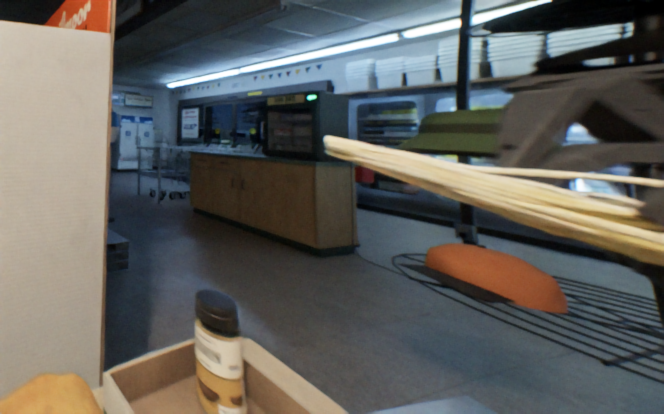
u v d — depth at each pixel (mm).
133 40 5305
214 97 8589
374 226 4283
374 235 3848
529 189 195
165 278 2256
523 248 3994
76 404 170
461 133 984
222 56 6141
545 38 4209
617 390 1787
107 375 330
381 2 3852
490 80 4359
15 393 188
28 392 180
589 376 1847
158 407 342
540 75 260
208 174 4040
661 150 221
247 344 456
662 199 177
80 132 540
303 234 3005
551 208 191
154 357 361
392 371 1597
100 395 356
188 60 6511
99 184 554
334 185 3029
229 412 328
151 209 4352
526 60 4237
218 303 346
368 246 3403
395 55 5500
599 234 189
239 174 3625
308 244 2968
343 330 1851
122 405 303
